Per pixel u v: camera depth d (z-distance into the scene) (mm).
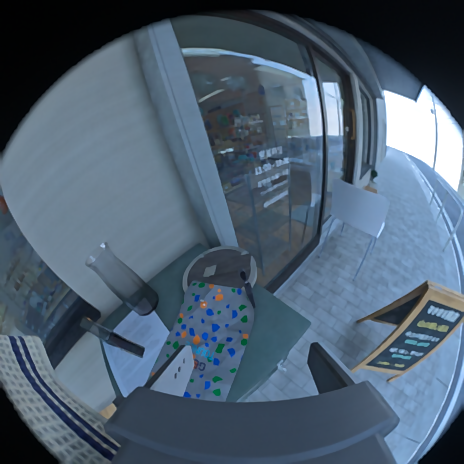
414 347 413
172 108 185
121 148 227
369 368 652
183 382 85
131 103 165
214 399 222
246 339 290
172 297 393
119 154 232
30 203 111
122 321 371
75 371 331
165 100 172
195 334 315
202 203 379
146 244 403
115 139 203
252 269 380
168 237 443
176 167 346
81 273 291
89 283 318
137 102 172
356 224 1017
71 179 178
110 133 185
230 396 224
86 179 207
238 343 288
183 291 399
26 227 122
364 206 851
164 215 400
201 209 408
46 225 171
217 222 423
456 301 194
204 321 328
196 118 228
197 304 345
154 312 372
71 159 152
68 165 154
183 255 494
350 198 909
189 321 336
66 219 211
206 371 260
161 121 235
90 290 327
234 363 263
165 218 407
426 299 307
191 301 355
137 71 98
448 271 847
